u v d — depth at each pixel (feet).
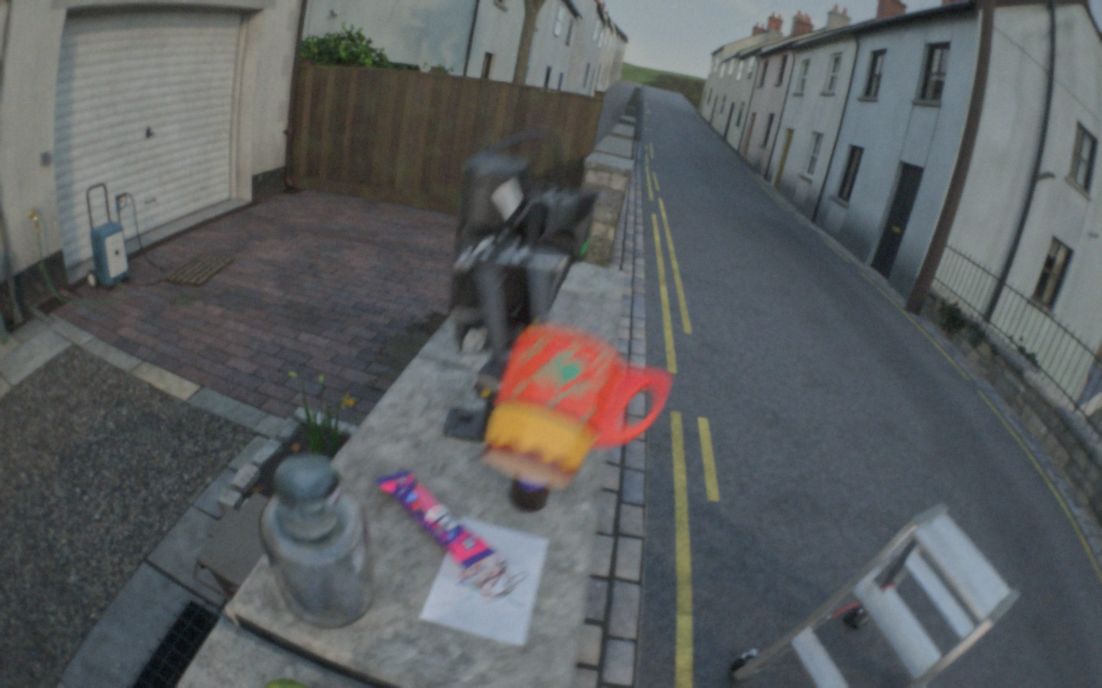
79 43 6.767
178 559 4.243
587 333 4.156
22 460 4.183
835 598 3.722
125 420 5.752
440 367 3.326
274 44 13.816
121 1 6.895
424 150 16.589
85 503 4.255
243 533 3.616
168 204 12.616
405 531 2.092
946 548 3.147
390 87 15.720
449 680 1.499
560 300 4.657
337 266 11.977
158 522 4.562
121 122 9.527
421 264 13.023
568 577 2.036
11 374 5.385
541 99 15.226
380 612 1.695
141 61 9.318
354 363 8.491
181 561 4.238
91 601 3.209
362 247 13.401
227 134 14.400
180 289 9.480
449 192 17.118
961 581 2.784
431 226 15.999
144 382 6.616
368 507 2.166
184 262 10.457
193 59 11.365
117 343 7.241
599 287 5.125
